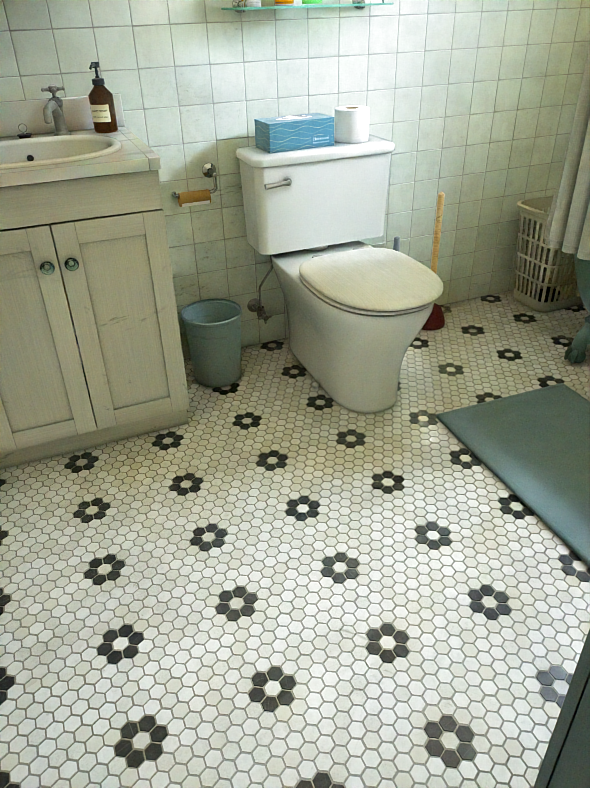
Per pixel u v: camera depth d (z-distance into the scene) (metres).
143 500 1.729
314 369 2.225
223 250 2.244
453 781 1.095
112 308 1.696
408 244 2.538
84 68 1.808
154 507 1.705
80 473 1.835
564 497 1.688
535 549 1.544
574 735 0.776
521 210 2.590
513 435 1.928
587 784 0.774
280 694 1.239
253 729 1.181
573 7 2.311
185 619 1.395
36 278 1.581
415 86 2.223
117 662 1.309
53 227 1.531
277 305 2.441
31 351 1.668
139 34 1.820
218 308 2.248
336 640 1.340
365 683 1.255
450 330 2.554
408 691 1.238
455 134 2.378
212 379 2.197
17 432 1.757
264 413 2.077
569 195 1.821
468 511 1.663
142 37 1.827
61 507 1.714
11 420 1.741
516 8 2.227
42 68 1.769
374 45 2.097
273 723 1.190
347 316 1.796
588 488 1.716
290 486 1.765
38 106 1.793
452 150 2.406
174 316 1.769
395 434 1.962
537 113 2.473
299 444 1.929
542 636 1.337
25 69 1.755
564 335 2.494
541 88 2.425
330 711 1.207
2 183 1.424
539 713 1.195
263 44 1.962
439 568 1.501
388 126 2.257
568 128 2.565
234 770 1.120
